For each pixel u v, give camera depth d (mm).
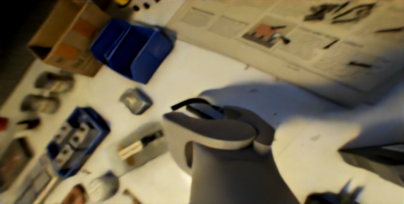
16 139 565
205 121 130
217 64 321
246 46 299
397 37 208
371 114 205
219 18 343
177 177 297
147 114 368
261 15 299
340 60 229
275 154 239
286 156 233
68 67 429
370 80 209
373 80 207
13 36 468
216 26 341
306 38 256
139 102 348
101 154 399
